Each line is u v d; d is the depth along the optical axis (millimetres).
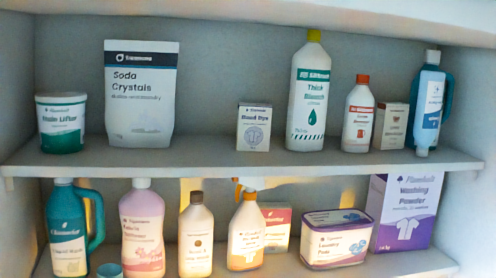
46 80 916
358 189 1205
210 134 1051
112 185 1017
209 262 929
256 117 902
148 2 537
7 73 713
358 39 1091
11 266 716
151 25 950
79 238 840
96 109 963
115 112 845
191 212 887
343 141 967
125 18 931
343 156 927
